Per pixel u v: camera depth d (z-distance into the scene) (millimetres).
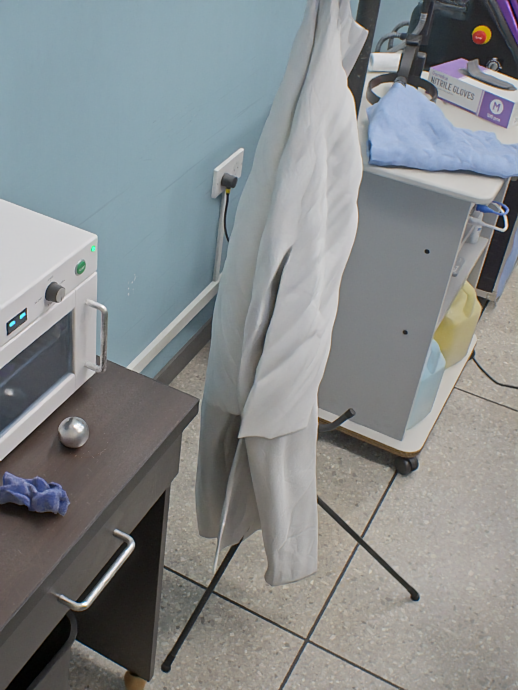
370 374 2256
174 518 2186
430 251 2007
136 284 2183
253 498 1834
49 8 1514
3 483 1196
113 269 2049
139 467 1256
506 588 2066
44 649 1538
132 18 1752
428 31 2743
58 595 1166
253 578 2057
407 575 2083
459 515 2234
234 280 1483
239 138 2429
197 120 2163
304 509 1740
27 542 1144
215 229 2505
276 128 1317
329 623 1972
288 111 1293
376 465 2357
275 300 1458
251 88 2382
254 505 1845
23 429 1253
